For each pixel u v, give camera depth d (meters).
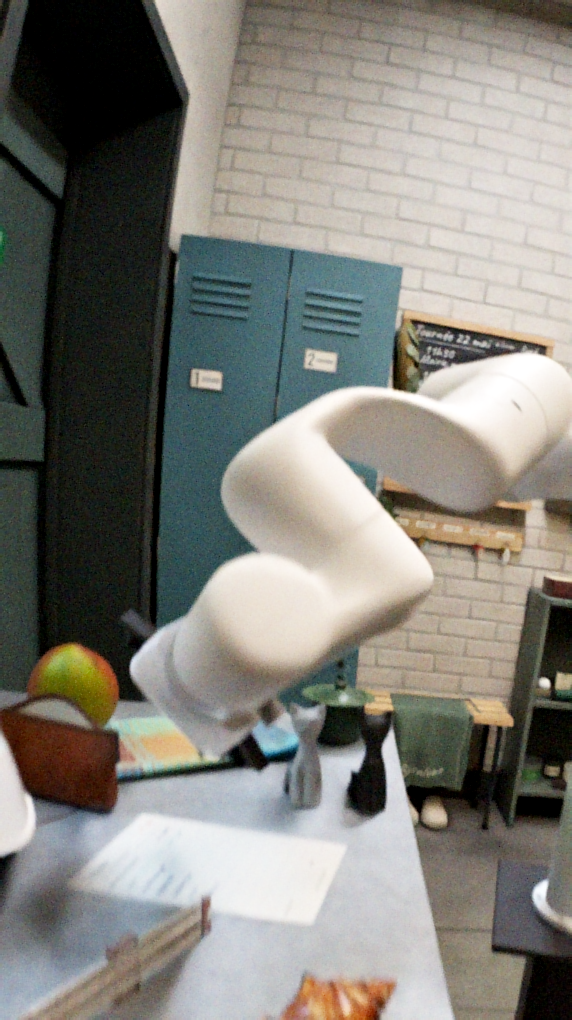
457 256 2.345
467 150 2.219
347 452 0.501
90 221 1.581
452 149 2.209
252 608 0.380
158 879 0.605
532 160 2.270
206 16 1.523
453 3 2.017
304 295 1.832
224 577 0.378
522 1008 0.961
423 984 0.535
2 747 0.531
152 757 0.817
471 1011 1.791
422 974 0.546
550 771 2.968
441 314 2.403
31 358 1.606
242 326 1.829
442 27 2.046
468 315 2.420
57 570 1.866
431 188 2.244
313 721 0.764
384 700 2.656
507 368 0.554
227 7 1.686
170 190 1.601
